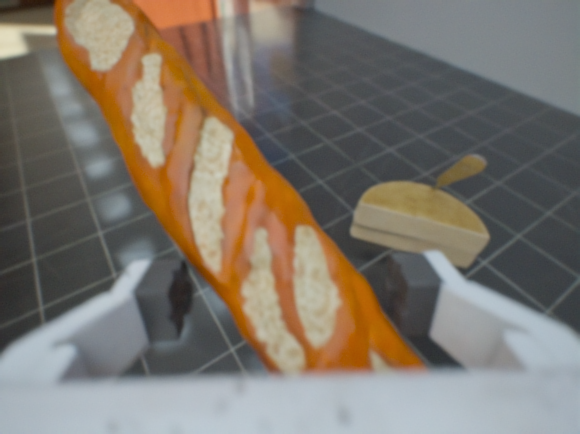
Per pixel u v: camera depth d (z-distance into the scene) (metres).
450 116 0.593
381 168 0.486
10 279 0.349
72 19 0.118
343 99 0.635
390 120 0.582
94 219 0.410
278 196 0.092
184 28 0.920
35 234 0.392
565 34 0.569
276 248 0.086
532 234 0.398
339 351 0.077
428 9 0.753
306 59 0.771
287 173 0.476
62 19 0.117
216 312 0.324
